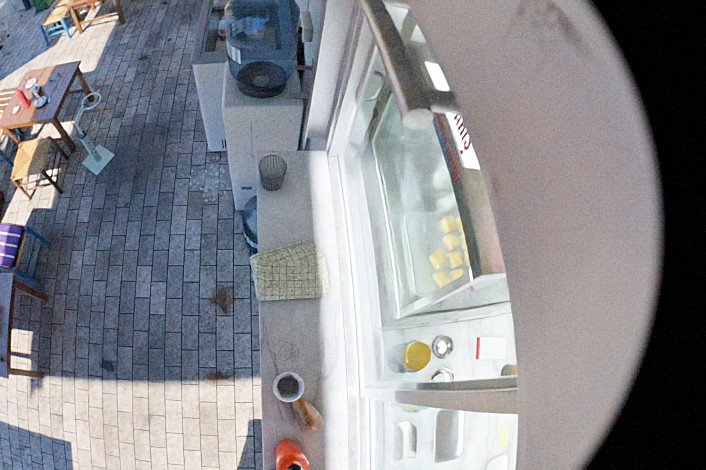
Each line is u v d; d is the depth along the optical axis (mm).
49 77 2204
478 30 91
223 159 2415
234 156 1702
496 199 97
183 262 2134
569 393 55
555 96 63
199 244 2179
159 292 2059
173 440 1723
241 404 1824
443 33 115
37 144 2121
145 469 1638
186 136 2488
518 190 85
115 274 2091
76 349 1897
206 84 1802
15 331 1905
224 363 1912
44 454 1597
